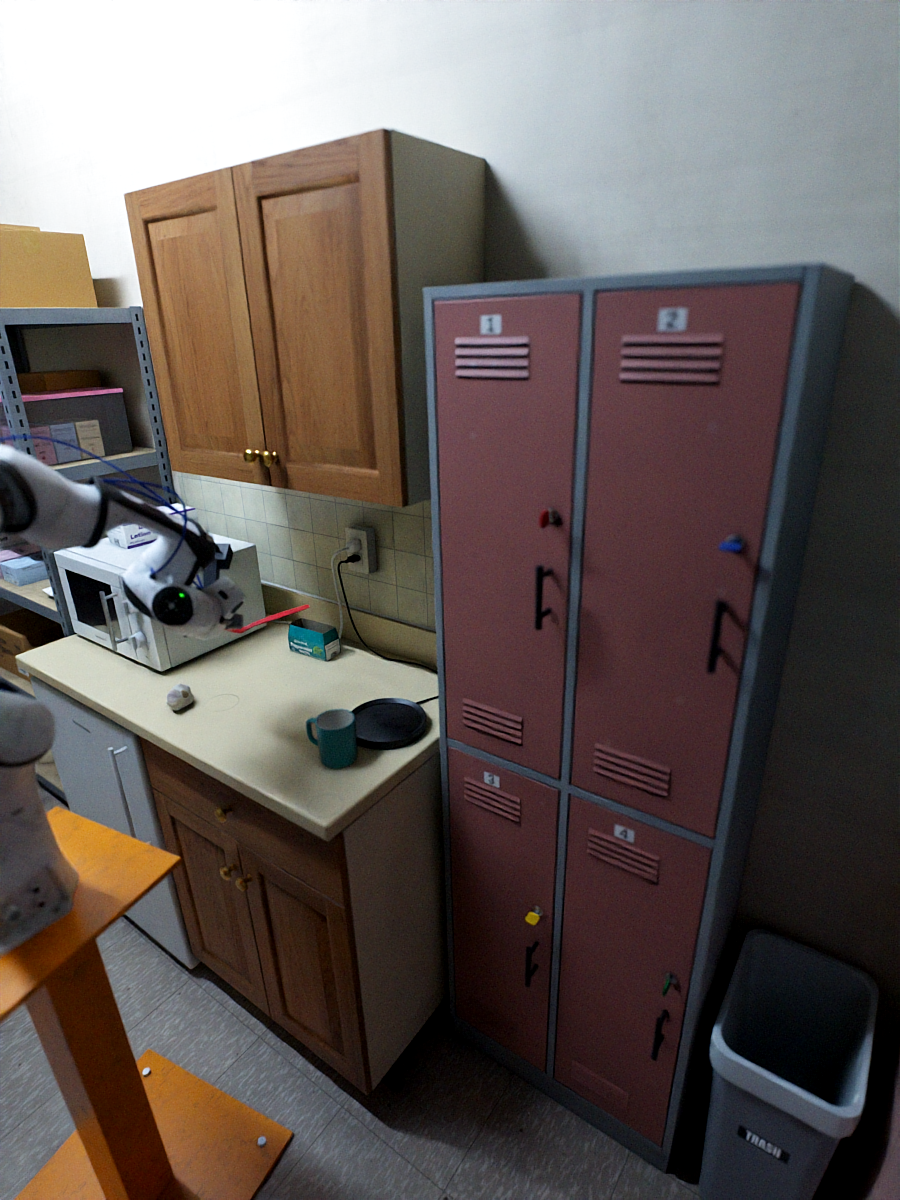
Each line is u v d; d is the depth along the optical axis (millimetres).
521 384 1023
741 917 1475
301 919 1421
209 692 1658
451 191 1197
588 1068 1462
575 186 1181
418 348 1211
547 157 1192
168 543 1193
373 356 1192
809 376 826
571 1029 1452
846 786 1245
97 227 2022
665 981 1246
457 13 1200
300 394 1330
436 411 1133
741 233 1057
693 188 1076
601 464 989
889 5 871
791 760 1292
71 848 1201
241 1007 1839
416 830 1456
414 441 1255
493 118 1225
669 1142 1386
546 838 1306
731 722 1001
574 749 1194
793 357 801
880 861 1253
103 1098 1239
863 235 968
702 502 921
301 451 1387
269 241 1255
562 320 952
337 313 1209
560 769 1231
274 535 1986
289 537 1948
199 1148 1503
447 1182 1442
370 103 1359
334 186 1132
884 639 1127
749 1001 1467
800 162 983
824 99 943
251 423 1443
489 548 1159
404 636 1784
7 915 991
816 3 913
